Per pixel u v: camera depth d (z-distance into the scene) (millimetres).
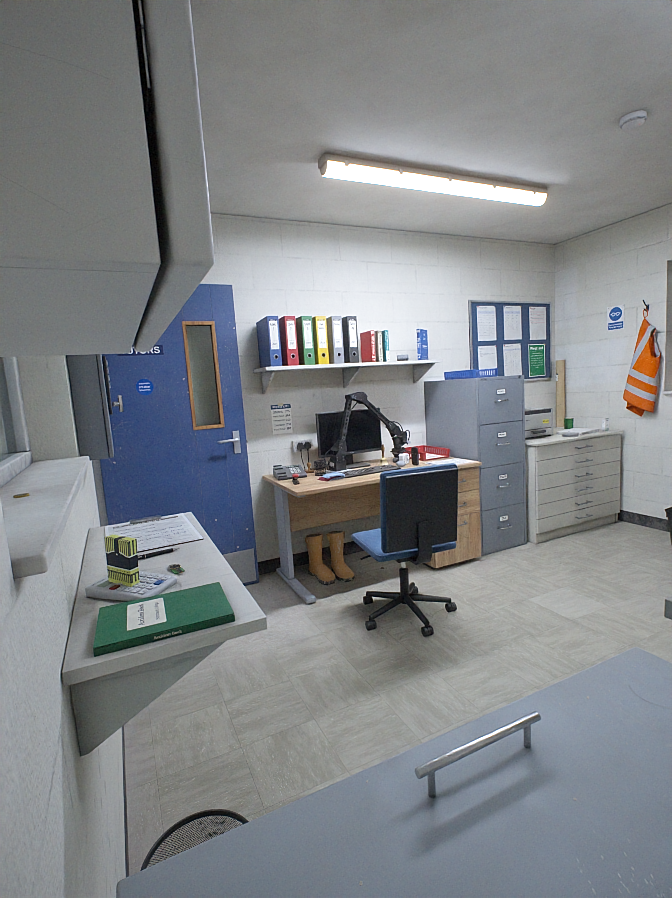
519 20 1582
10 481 988
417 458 3347
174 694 2123
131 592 889
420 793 583
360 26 1561
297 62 1713
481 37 1649
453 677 2111
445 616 2659
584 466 3815
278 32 1563
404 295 3754
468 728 686
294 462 3481
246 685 2153
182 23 165
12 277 172
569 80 1927
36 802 455
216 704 2035
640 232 3695
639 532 3797
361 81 1844
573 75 1896
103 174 158
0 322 259
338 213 3232
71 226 156
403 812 559
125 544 903
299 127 2139
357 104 1993
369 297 3624
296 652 2396
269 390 3352
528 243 4256
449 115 2123
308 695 2054
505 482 3554
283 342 3113
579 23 1614
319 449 3359
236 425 3125
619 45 1738
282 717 1926
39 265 159
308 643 2473
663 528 3796
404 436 3553
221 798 1559
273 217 3225
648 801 552
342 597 2986
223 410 3080
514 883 472
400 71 1801
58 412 1343
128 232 163
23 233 150
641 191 3201
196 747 1793
